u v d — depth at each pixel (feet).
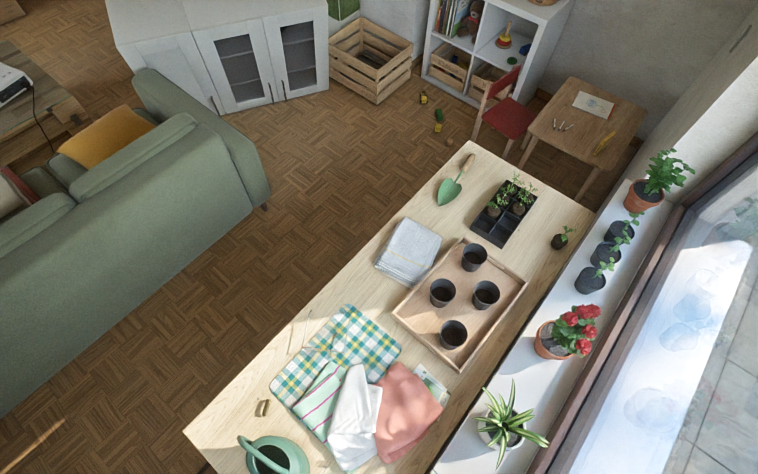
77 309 5.570
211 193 6.325
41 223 4.966
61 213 5.080
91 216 5.090
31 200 6.072
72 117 8.000
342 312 4.429
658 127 7.955
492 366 4.173
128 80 9.977
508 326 4.393
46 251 4.830
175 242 6.306
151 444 5.944
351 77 9.570
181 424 6.087
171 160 5.579
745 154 3.888
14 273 4.677
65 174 6.731
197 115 6.669
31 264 4.750
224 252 7.588
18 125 7.373
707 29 6.933
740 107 3.836
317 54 8.690
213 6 7.290
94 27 11.045
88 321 5.836
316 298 4.517
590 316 3.294
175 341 6.721
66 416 6.113
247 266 7.449
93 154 6.383
